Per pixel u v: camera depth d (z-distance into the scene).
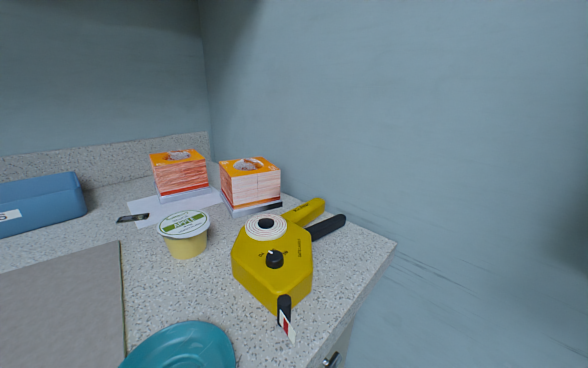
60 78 0.457
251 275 0.256
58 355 0.202
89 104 0.500
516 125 0.260
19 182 0.425
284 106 0.493
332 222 0.372
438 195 0.335
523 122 0.255
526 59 0.241
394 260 0.416
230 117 0.644
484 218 0.305
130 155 0.568
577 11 0.211
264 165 0.464
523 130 0.257
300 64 0.435
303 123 0.470
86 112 0.500
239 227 0.404
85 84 0.486
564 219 0.255
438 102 0.304
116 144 0.540
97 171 0.528
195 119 0.685
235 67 0.568
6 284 0.270
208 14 0.581
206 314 0.250
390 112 0.348
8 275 0.283
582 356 0.277
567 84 0.227
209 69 0.648
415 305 0.412
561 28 0.220
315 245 0.364
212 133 0.739
